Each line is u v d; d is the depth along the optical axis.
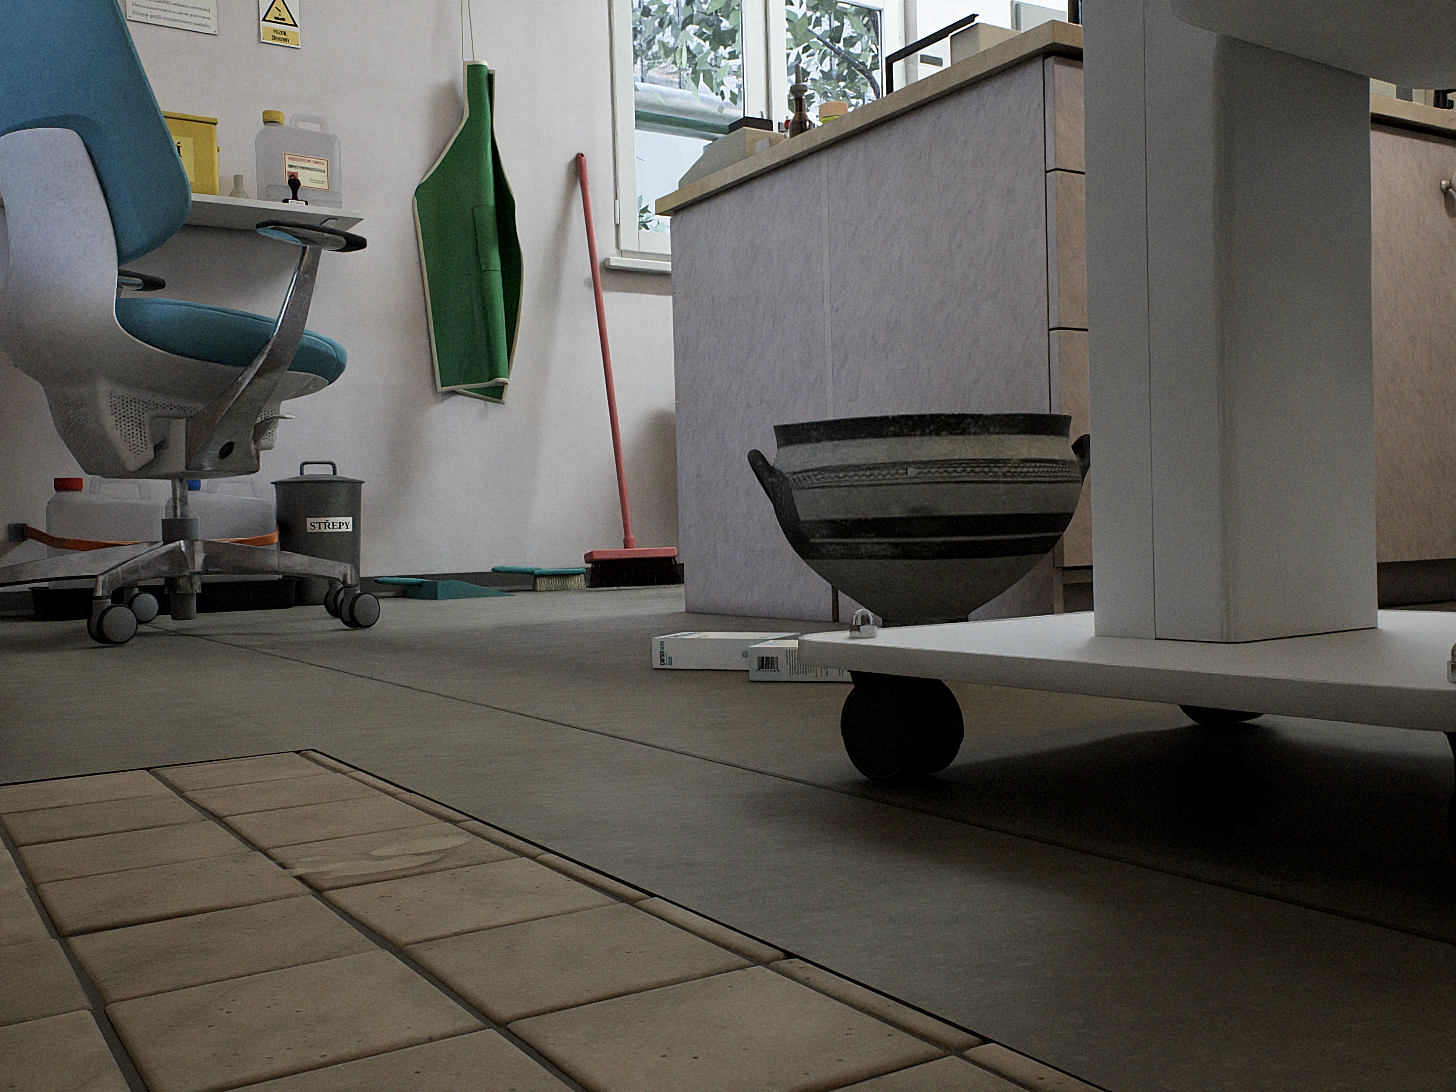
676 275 2.662
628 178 4.178
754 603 2.466
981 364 1.949
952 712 0.826
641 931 0.539
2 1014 0.470
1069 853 0.645
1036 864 0.625
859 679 0.856
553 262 3.993
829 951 0.505
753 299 2.437
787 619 2.368
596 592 3.698
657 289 4.179
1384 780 0.804
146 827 0.774
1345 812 0.721
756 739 1.019
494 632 2.250
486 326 3.775
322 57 3.639
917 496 1.501
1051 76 1.823
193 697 1.416
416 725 1.150
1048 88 1.828
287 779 0.910
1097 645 0.763
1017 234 1.882
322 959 0.520
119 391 2.339
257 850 0.711
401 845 0.698
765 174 2.393
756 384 2.438
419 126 3.779
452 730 1.114
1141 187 0.789
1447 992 0.450
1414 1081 0.381
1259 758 0.886
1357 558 0.818
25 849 0.728
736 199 2.474
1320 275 0.797
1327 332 0.801
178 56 3.449
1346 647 0.715
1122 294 0.802
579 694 1.339
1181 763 0.874
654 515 4.172
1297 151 0.783
